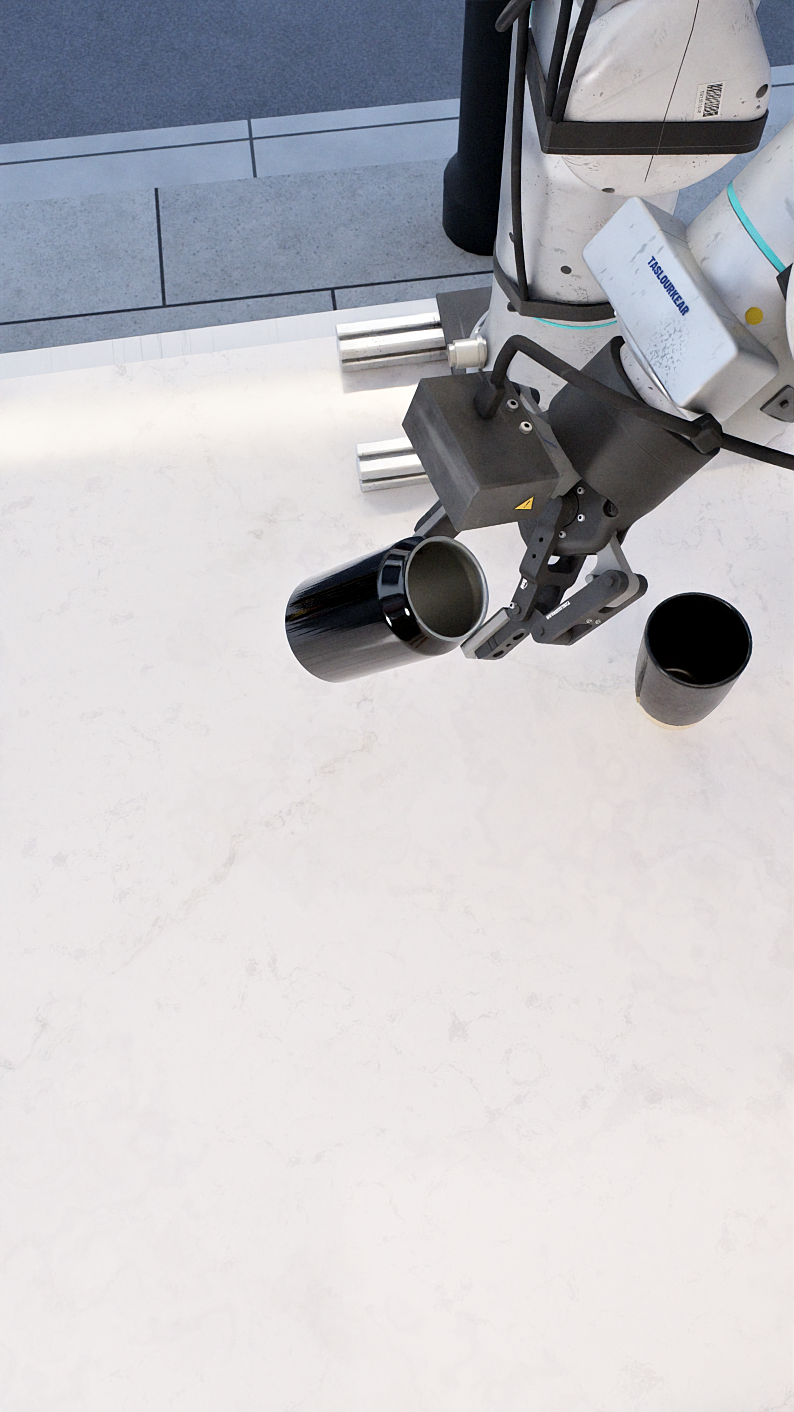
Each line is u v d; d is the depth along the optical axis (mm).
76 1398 822
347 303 2299
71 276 2328
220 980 926
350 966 929
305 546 1067
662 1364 827
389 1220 862
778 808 974
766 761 989
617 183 742
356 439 1108
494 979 925
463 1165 875
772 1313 838
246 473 1095
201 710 1009
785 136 537
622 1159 876
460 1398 820
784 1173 872
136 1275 850
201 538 1070
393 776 986
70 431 1113
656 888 950
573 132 702
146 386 1131
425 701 1011
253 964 930
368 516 1077
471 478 565
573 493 645
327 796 980
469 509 574
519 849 963
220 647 1031
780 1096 891
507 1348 831
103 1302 844
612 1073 898
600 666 1021
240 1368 828
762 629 1033
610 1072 899
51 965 931
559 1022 912
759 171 542
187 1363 829
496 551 1063
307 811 976
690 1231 858
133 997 922
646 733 999
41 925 943
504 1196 867
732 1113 887
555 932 938
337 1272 850
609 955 931
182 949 935
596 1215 862
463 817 973
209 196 2400
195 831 970
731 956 930
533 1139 882
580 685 1015
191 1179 873
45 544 1069
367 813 975
